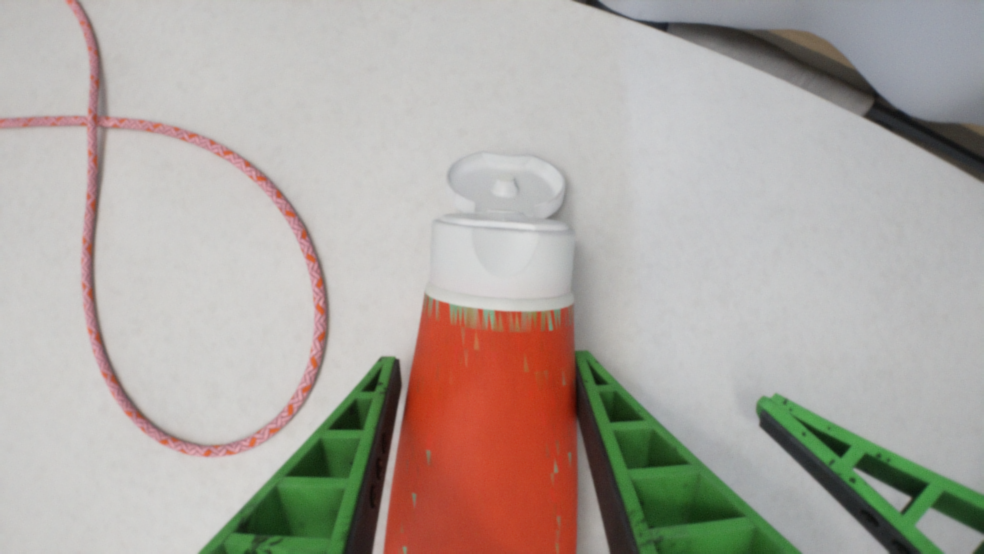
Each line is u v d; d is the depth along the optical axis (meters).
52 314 0.165
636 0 0.175
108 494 0.156
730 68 0.182
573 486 0.140
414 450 0.135
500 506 0.136
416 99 0.178
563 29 0.183
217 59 0.180
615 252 0.171
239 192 0.172
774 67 0.452
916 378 0.166
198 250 0.169
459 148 0.176
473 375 0.124
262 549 0.084
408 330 0.167
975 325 0.169
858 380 0.166
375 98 0.178
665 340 0.167
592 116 0.178
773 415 0.103
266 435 0.157
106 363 0.161
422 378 0.131
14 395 0.160
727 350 0.167
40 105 0.177
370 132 0.176
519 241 0.120
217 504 0.157
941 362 0.167
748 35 0.455
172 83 0.178
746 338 0.168
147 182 0.173
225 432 0.161
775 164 0.177
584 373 0.139
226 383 0.163
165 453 0.159
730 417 0.164
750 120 0.179
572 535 0.144
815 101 0.181
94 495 0.156
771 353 0.167
